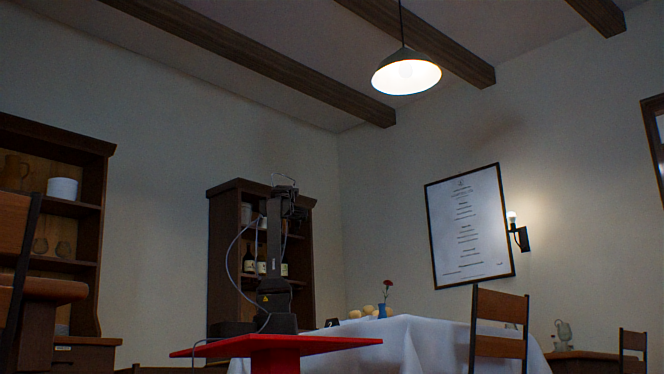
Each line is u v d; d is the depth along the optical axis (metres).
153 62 4.743
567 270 4.355
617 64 4.427
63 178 3.764
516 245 4.635
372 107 5.417
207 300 4.525
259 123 5.388
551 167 4.583
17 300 1.088
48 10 4.161
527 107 4.810
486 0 4.265
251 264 4.668
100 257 3.745
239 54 4.441
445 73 5.139
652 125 4.236
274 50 4.678
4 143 3.704
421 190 5.300
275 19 4.338
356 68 4.991
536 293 4.464
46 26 4.196
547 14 4.457
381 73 3.690
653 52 4.285
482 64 4.927
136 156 4.426
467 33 4.618
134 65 4.613
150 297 4.228
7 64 3.942
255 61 4.535
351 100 5.221
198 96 4.973
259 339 1.583
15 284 1.090
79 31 4.362
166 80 4.787
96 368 3.329
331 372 2.171
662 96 4.175
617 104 4.368
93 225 3.845
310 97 5.404
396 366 2.010
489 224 4.805
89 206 3.780
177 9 4.093
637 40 4.372
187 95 4.896
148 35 4.458
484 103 5.069
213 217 4.685
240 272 4.380
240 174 5.080
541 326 4.395
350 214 5.780
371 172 5.714
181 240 4.515
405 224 5.338
